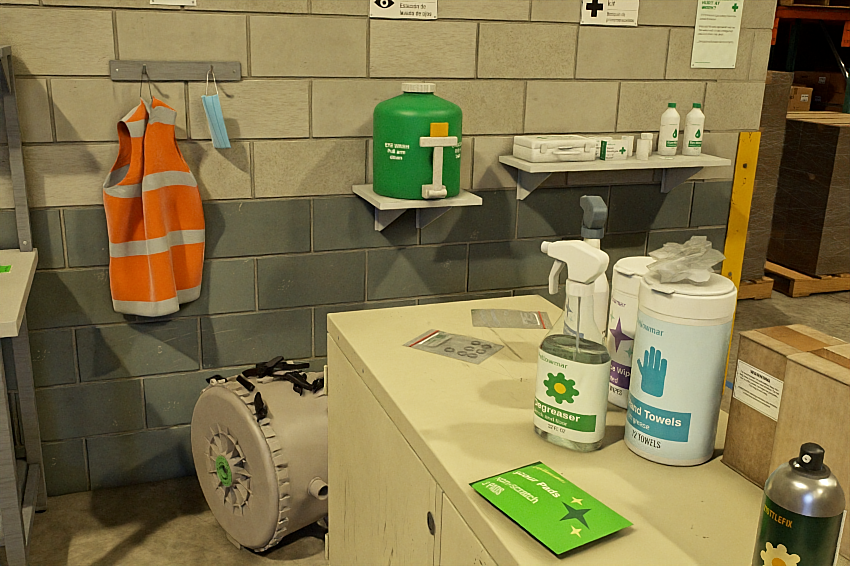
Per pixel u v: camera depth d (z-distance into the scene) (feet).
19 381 8.705
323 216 9.695
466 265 10.546
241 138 9.124
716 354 3.363
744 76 11.190
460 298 10.629
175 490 9.709
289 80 9.131
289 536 8.893
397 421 4.012
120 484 9.748
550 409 3.612
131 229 8.829
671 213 11.403
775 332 3.375
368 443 4.543
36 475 8.761
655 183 11.193
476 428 3.781
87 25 8.296
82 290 8.987
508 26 9.829
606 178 10.882
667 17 10.531
